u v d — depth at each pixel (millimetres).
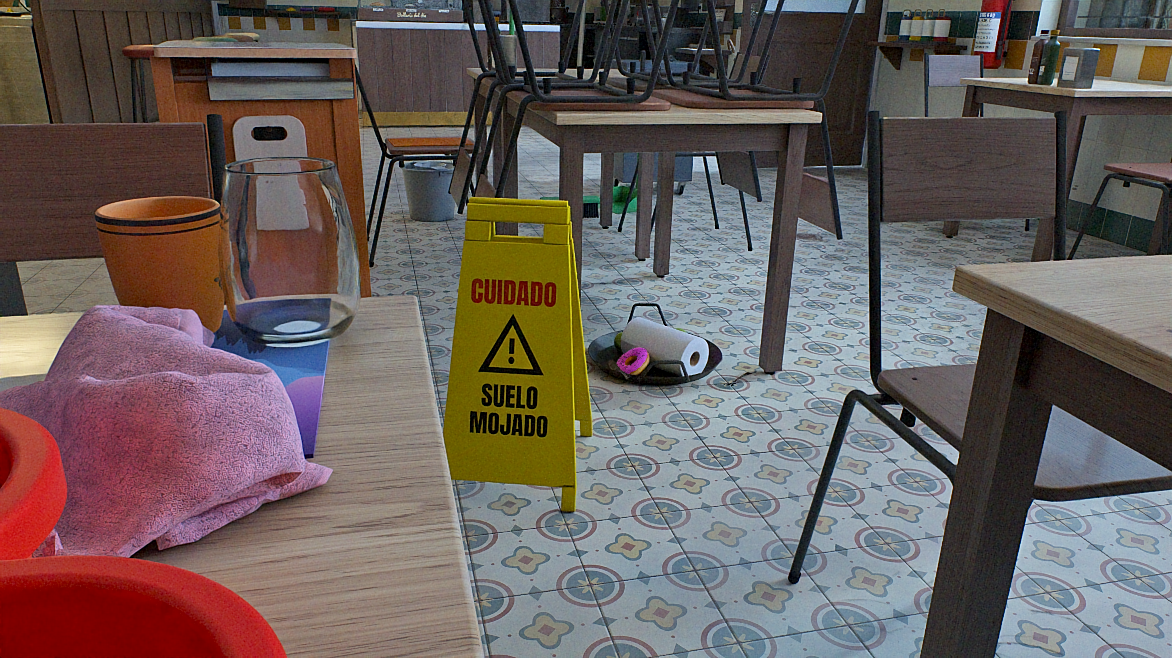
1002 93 3699
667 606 1471
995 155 1333
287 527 369
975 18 4905
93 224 1018
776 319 2386
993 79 3827
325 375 525
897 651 1377
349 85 2144
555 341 1714
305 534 364
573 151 2079
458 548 358
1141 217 3927
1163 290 739
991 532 832
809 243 3945
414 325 613
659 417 2174
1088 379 708
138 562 174
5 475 226
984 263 3676
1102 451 1059
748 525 1714
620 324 2834
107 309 462
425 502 390
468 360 1733
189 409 349
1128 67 3940
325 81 2119
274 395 371
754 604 1481
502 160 3072
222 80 2035
